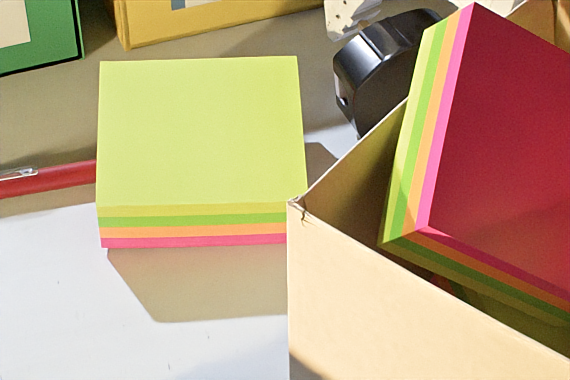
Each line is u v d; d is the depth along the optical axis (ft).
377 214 1.645
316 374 1.617
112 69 2.007
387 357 1.506
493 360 1.387
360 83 1.988
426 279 1.853
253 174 1.899
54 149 2.099
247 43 2.271
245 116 1.958
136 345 1.822
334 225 1.568
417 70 1.609
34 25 2.181
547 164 1.550
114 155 1.914
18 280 1.909
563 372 1.329
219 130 1.943
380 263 1.426
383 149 1.595
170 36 2.274
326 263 1.487
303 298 1.551
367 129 2.043
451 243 1.478
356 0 2.055
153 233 1.915
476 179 1.498
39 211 2.005
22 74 2.229
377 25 2.030
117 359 1.806
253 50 2.257
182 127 1.945
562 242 1.532
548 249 1.521
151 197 1.873
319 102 2.161
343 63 2.024
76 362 1.803
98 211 1.873
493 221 1.494
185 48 2.265
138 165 1.905
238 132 1.941
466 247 1.479
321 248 1.478
